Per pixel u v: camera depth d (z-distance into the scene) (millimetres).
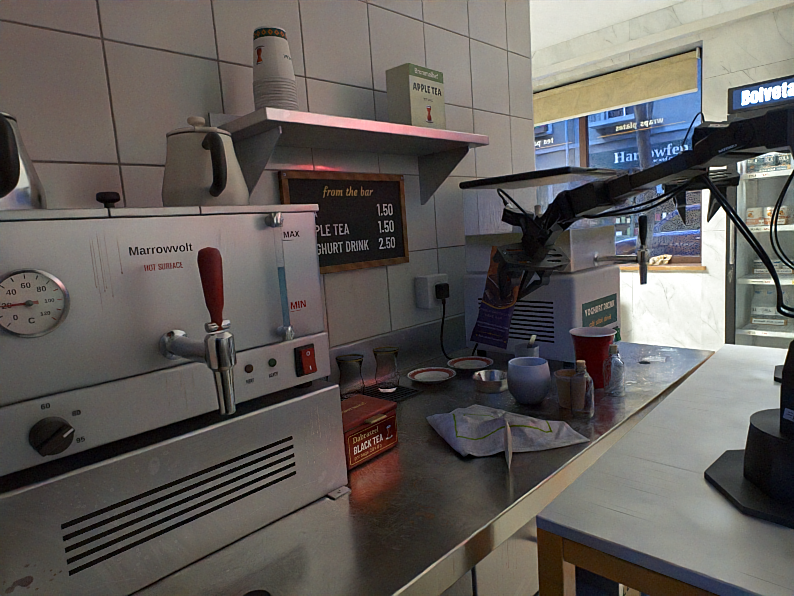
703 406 912
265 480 646
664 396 1045
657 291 4145
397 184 1310
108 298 521
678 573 509
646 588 535
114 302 525
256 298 637
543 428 855
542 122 4812
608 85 4352
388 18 1281
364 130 978
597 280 1281
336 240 1180
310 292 694
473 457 801
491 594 671
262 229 639
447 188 1467
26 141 775
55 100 799
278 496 660
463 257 1532
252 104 1033
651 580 530
